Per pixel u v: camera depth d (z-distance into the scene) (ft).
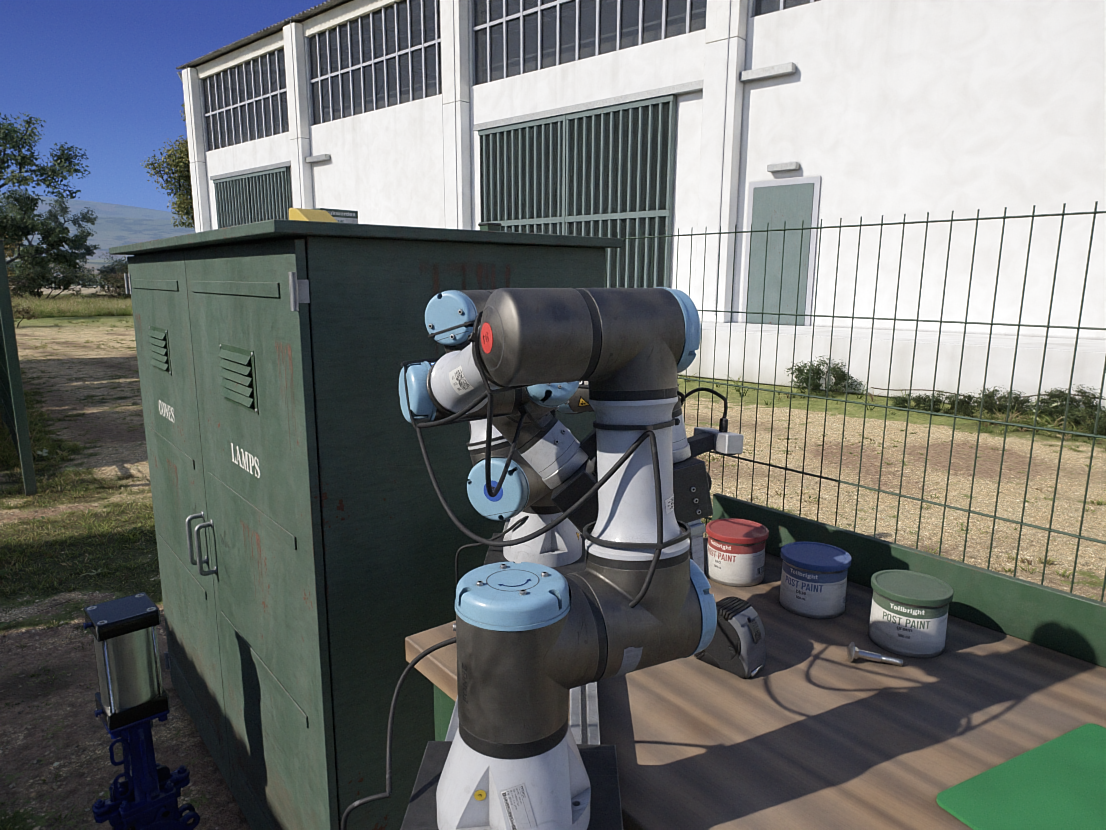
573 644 1.822
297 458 4.023
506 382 1.803
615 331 1.832
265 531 4.646
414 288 4.141
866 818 2.142
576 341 1.785
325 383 3.894
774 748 2.460
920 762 2.393
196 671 6.883
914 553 3.542
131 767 5.033
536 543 3.675
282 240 3.816
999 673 2.939
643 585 1.899
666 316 1.906
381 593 4.307
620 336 1.840
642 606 1.928
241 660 5.510
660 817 2.142
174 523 6.873
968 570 3.355
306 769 4.562
